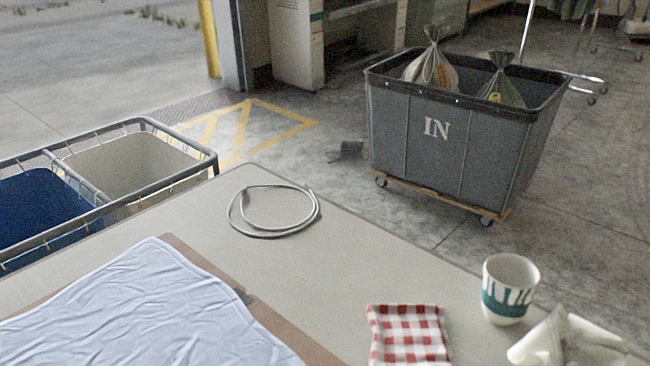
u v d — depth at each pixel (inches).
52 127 134.17
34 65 183.30
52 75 172.91
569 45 197.89
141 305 30.04
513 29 221.67
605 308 73.95
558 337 25.07
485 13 251.04
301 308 30.14
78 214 49.69
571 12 122.32
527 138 76.18
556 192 102.32
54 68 179.87
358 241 35.85
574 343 25.24
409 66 92.95
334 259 34.12
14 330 28.45
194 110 143.32
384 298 30.80
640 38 205.55
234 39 146.67
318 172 110.83
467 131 81.25
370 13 178.62
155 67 179.60
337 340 27.96
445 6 189.88
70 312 29.63
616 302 74.99
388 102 89.28
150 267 33.08
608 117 135.40
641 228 91.17
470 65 96.96
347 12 145.76
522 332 28.31
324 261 33.95
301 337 27.76
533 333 25.39
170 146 55.45
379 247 35.21
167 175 59.17
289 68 153.51
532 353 23.85
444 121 83.42
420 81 88.29
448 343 27.61
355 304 30.38
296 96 152.31
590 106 142.38
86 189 46.62
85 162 54.87
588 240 88.25
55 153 120.45
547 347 25.03
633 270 81.21
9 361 26.58
